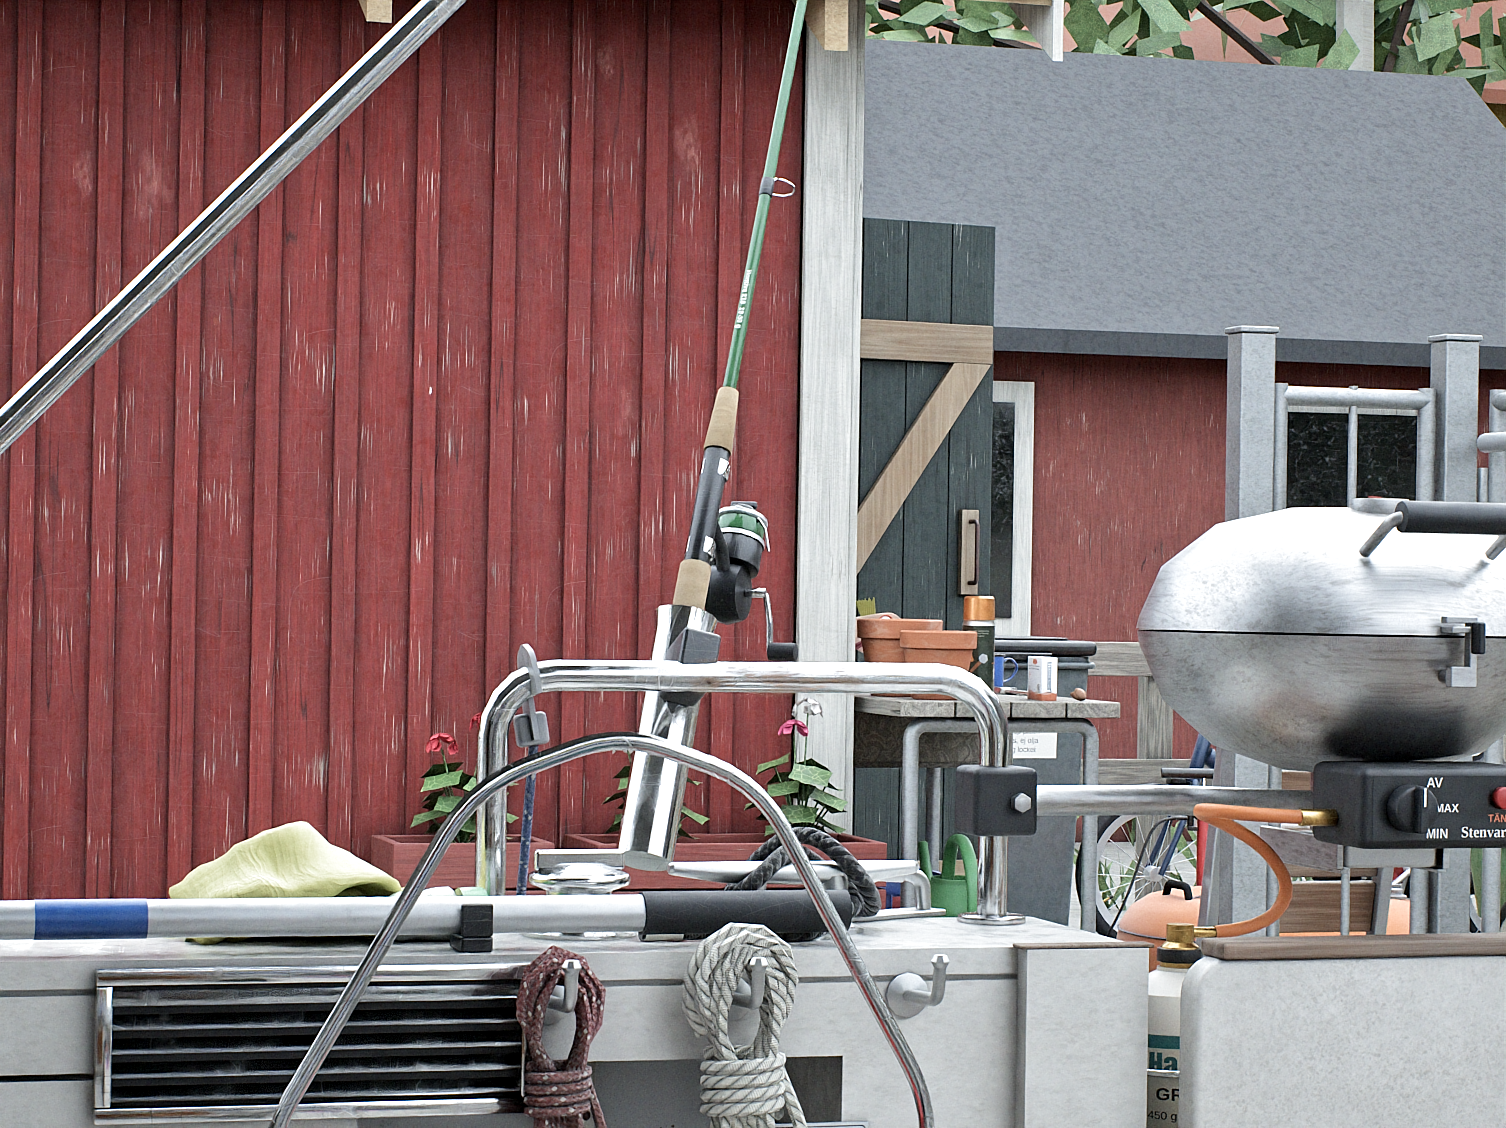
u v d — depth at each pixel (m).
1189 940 2.793
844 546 6.769
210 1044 2.484
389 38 2.654
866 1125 2.632
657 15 6.672
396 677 6.542
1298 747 2.772
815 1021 2.624
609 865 2.708
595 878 2.669
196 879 2.644
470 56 6.581
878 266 8.946
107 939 2.614
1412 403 5.773
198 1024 2.479
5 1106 2.452
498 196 6.583
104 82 6.372
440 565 6.566
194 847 6.434
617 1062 2.774
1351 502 2.819
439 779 6.425
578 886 2.666
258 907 2.528
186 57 6.414
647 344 6.667
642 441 6.664
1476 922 10.176
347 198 6.500
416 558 6.539
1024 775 2.847
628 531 6.671
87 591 6.378
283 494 6.481
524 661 2.762
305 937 2.652
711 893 2.631
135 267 6.402
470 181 6.582
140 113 6.404
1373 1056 2.695
